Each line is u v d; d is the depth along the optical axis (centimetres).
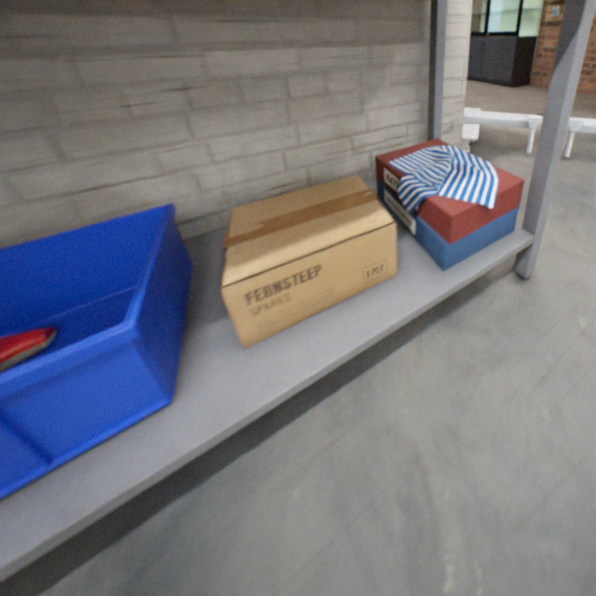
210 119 66.2
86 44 51.8
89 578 34.2
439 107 94.6
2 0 45.3
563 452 43.7
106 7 51.7
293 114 76.3
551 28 315.1
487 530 37.0
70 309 50.2
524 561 34.8
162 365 37.1
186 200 69.0
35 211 55.3
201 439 34.1
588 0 47.2
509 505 38.9
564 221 96.9
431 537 36.5
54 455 31.7
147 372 34.0
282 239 47.1
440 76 90.4
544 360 56.0
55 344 44.7
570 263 79.3
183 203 68.8
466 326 62.8
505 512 38.3
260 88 69.8
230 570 34.6
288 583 33.7
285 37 69.1
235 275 40.1
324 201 57.6
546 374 53.7
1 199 52.4
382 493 40.1
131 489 30.7
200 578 34.1
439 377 53.6
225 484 41.2
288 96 74.1
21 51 48.1
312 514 38.5
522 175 128.7
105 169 59.0
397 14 83.3
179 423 35.6
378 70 85.7
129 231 51.5
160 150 63.0
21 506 29.5
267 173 77.7
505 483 40.8
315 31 72.5
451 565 34.6
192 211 70.5
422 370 54.7
